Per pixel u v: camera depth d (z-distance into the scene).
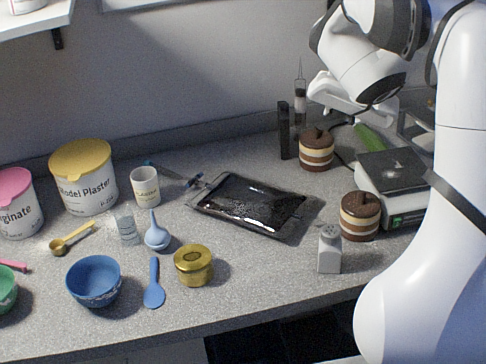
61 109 1.216
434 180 0.437
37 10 0.867
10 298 0.906
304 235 1.085
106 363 0.981
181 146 1.368
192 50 1.222
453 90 0.411
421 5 0.427
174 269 1.025
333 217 1.124
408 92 1.458
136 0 1.095
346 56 0.846
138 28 1.149
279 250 1.054
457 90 0.407
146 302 0.954
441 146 0.436
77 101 1.217
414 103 1.489
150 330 0.907
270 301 0.950
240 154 1.332
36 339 0.890
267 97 1.360
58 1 0.897
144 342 0.905
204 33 1.203
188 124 1.346
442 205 0.437
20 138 1.228
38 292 0.984
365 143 1.301
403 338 0.436
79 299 0.896
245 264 1.028
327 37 0.849
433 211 0.451
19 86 1.145
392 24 0.452
